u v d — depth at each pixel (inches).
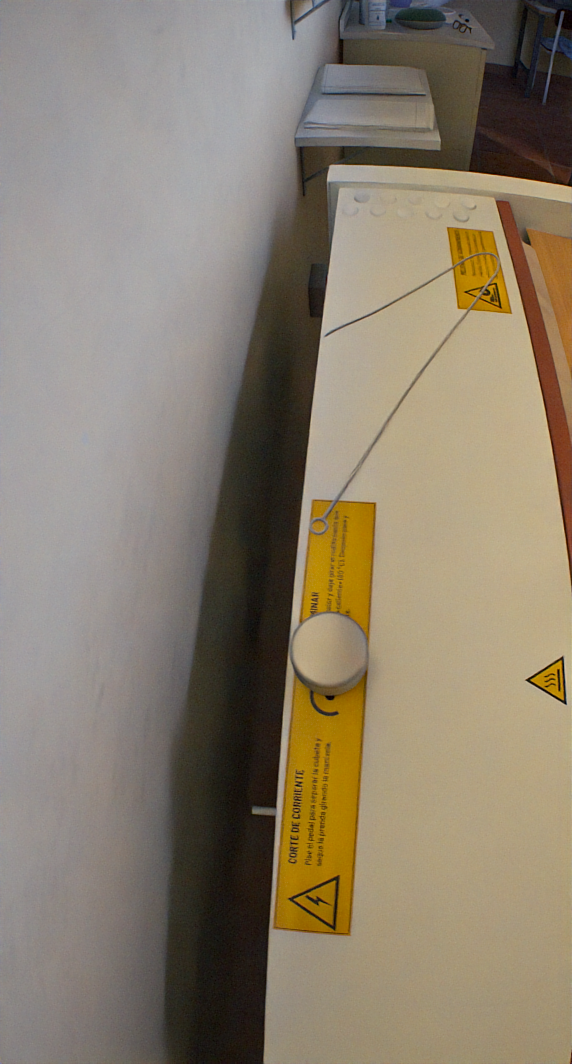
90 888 9.76
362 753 13.56
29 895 7.47
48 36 5.28
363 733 13.77
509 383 18.47
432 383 18.43
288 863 12.42
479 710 13.98
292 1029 10.61
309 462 17.10
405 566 15.65
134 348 11.67
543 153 96.11
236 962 23.57
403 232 22.35
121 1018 10.10
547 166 93.19
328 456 17.19
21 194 6.35
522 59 116.59
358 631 13.34
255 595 28.80
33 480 8.17
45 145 6.52
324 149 47.65
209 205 15.52
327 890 12.14
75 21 5.74
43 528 8.60
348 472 16.94
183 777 16.71
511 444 17.38
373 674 14.41
